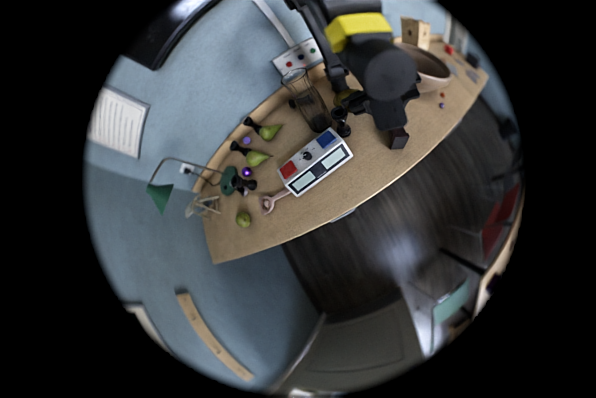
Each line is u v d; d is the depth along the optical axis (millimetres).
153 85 122
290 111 469
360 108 199
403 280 682
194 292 301
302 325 604
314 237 1195
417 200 837
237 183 372
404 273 706
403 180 939
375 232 960
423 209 789
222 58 229
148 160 300
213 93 324
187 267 374
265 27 189
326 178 348
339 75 294
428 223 731
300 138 415
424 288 513
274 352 240
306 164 324
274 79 401
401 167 263
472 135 482
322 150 313
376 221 981
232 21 121
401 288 656
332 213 320
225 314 332
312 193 356
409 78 63
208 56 193
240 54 249
